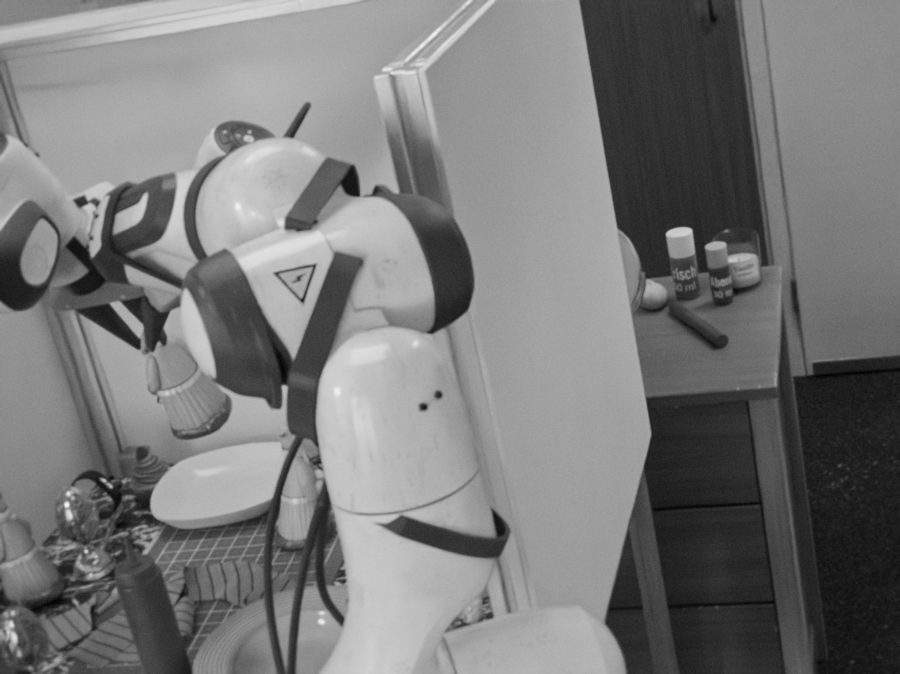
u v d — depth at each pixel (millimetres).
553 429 1484
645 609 2091
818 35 3434
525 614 1088
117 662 1751
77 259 1534
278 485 1150
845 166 3546
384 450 965
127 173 2057
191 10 1766
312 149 1102
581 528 1566
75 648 1799
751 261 2345
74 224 1520
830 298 3693
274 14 1860
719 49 3488
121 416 2238
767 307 2288
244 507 2044
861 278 3653
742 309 2300
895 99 3453
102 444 2230
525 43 1511
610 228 1863
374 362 965
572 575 1509
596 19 3526
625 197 3695
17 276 1415
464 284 1052
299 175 1080
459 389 1294
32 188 1462
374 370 962
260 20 1911
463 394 1303
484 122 1334
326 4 1836
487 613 1691
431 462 973
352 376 965
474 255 1266
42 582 1918
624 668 1082
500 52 1410
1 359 2033
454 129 1241
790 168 3580
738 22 3491
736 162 3592
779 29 3449
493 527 1034
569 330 1592
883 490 3221
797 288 3703
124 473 2234
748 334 2209
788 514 2123
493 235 1330
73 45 1951
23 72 2033
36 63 2022
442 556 991
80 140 2055
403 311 1034
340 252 1015
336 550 1892
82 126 2045
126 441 2255
